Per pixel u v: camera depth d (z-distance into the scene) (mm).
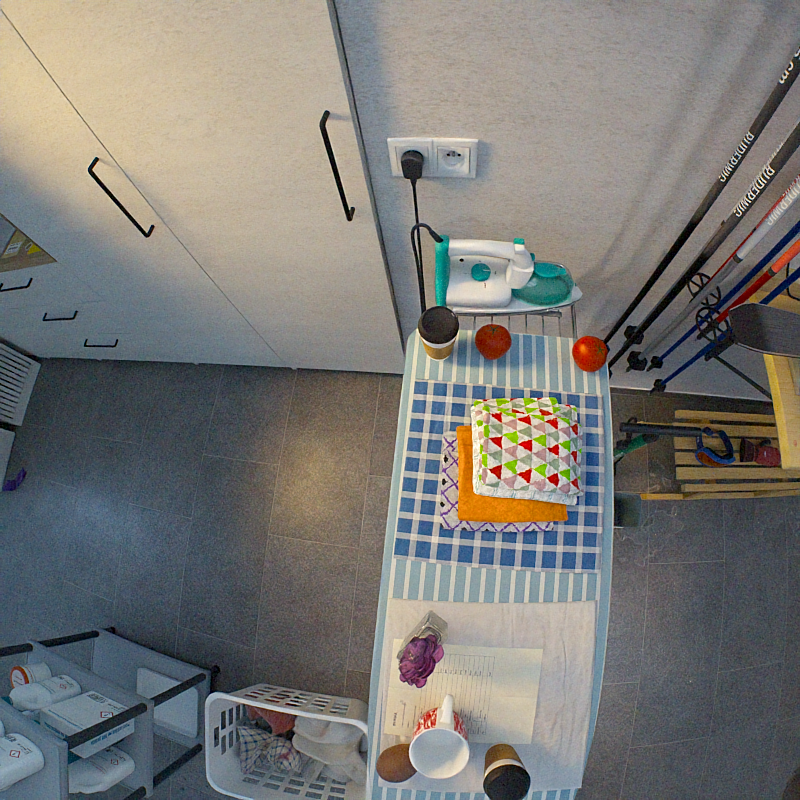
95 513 1514
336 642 1298
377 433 1550
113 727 701
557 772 460
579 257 815
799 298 702
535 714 500
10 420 1634
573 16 351
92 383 1748
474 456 614
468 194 691
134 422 1650
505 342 652
